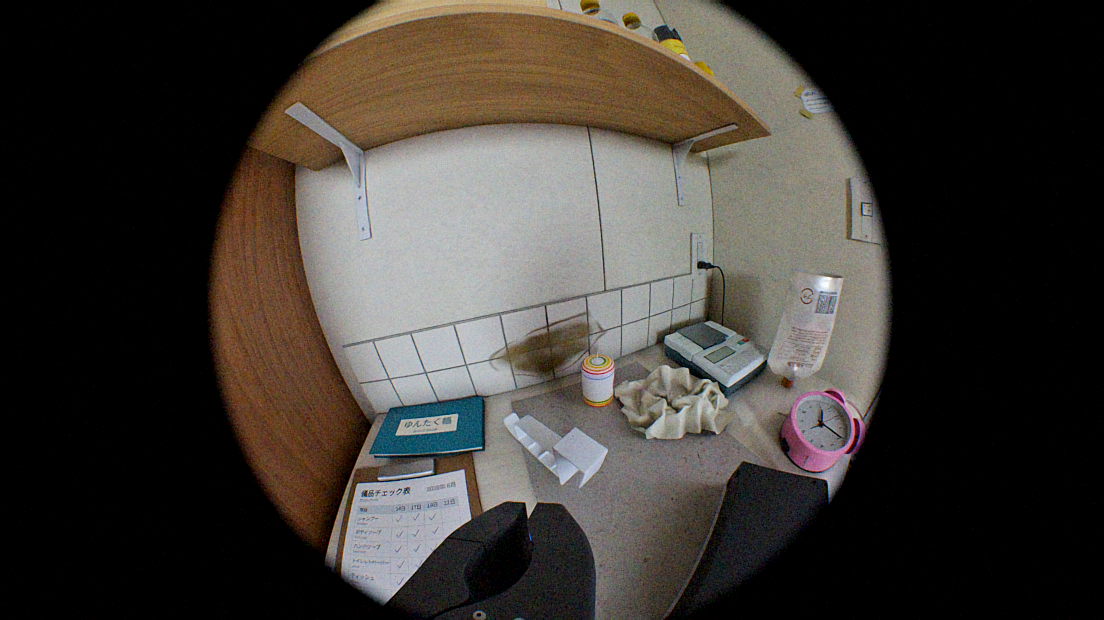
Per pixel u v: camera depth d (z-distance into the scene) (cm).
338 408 24.9
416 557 9.8
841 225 14.5
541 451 25.5
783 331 23.1
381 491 16.9
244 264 9.2
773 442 16.0
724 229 44.8
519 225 33.8
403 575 7.2
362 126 15.8
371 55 6.6
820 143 12.5
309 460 13.4
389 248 28.1
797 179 21.2
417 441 25.9
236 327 7.6
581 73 16.7
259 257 12.0
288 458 9.9
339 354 28.4
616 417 30.4
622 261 41.4
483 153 28.7
